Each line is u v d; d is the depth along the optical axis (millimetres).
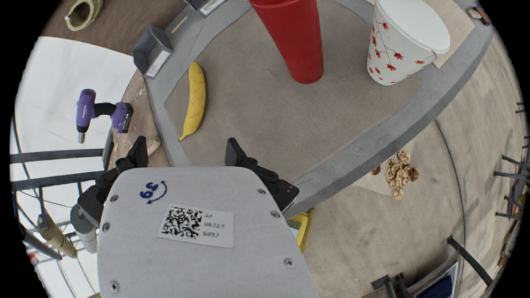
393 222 908
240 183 92
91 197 55
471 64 90
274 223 72
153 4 251
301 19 95
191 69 276
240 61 270
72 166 705
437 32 52
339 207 1057
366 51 193
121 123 408
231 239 56
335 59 214
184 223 55
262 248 57
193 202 67
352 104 210
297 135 243
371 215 974
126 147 461
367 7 177
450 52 115
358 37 194
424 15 53
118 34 250
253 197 84
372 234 969
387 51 111
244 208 74
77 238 1469
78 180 499
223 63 284
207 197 73
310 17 96
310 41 127
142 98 405
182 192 70
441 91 148
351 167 219
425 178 808
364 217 993
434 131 759
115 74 598
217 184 85
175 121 334
